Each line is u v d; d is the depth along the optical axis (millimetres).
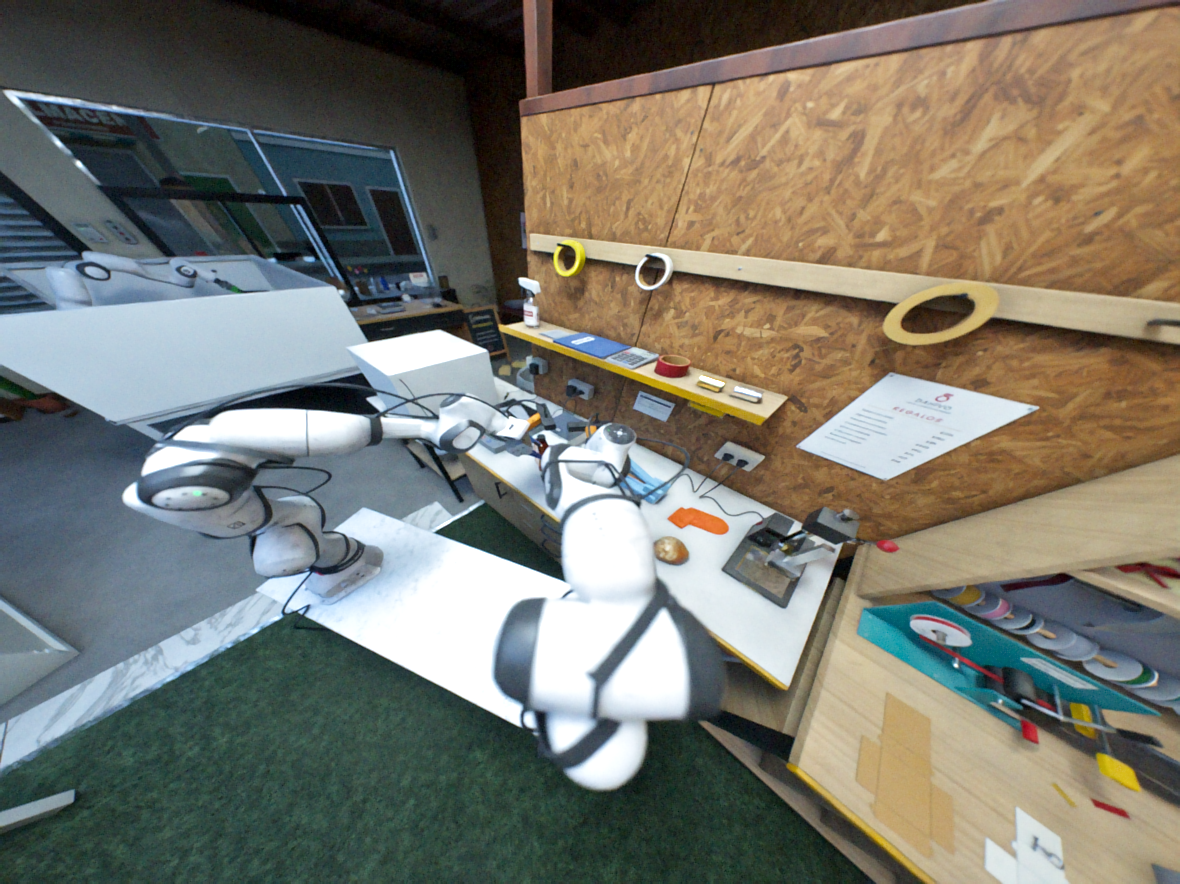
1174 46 294
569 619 266
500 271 4288
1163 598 404
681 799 952
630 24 1965
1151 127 321
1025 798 477
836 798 470
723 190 576
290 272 1852
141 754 979
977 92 368
